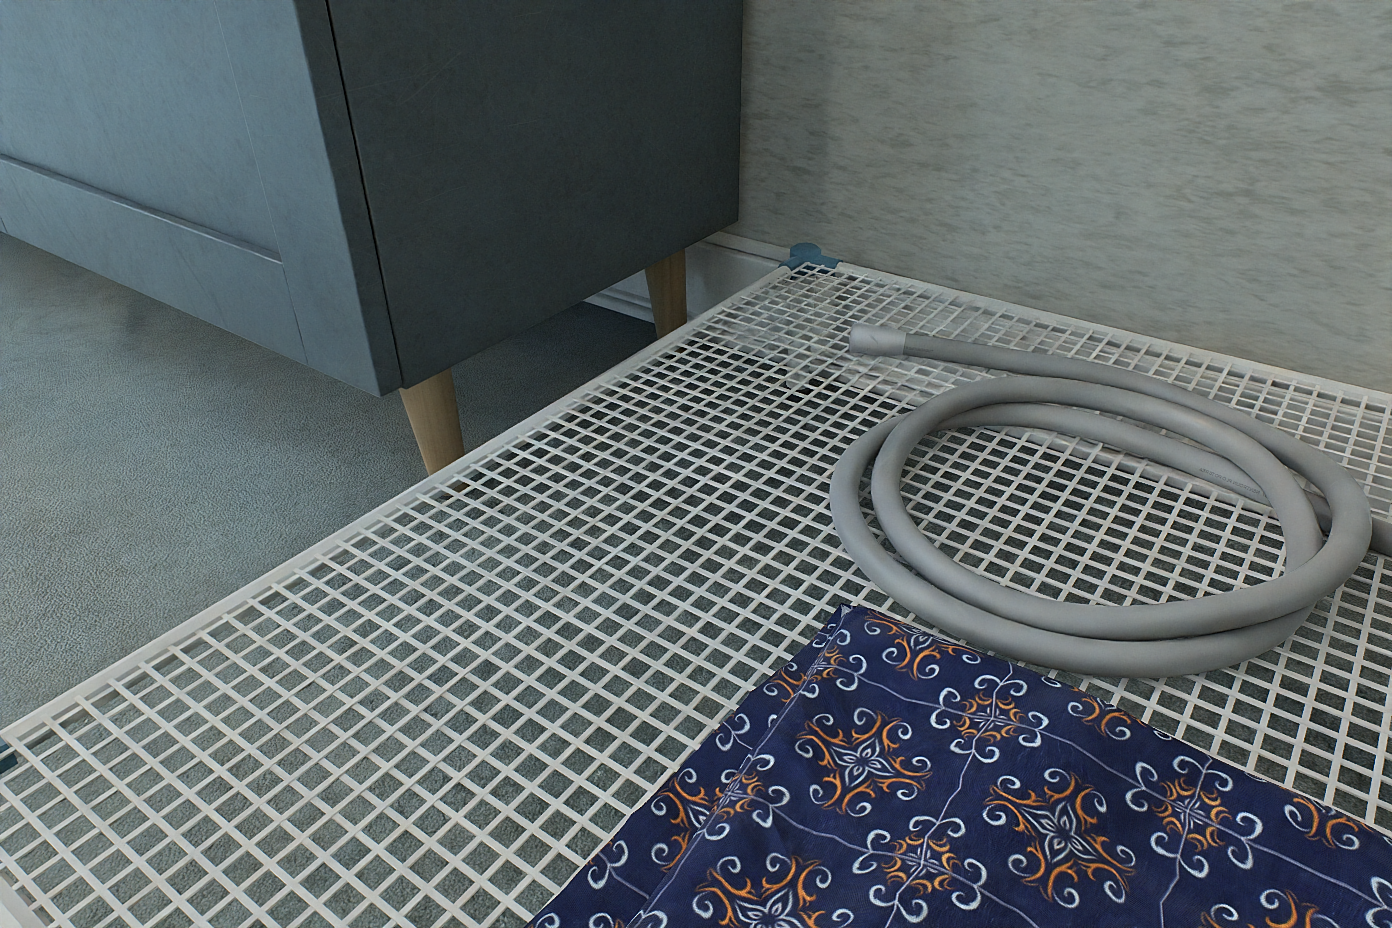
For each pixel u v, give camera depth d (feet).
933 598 1.331
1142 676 1.250
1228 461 1.610
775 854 1.018
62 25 2.042
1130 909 0.962
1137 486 2.360
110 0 1.890
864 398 2.726
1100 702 1.142
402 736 1.199
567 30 2.017
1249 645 1.263
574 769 1.666
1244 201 2.071
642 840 1.045
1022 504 2.301
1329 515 1.503
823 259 2.464
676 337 2.113
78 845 1.078
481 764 1.676
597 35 2.093
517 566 1.463
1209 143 2.061
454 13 1.779
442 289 1.965
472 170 1.929
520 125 1.995
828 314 2.207
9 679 1.854
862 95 2.462
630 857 1.028
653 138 2.358
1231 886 0.988
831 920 0.941
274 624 1.972
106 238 2.330
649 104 2.305
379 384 1.912
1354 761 1.678
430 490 1.642
